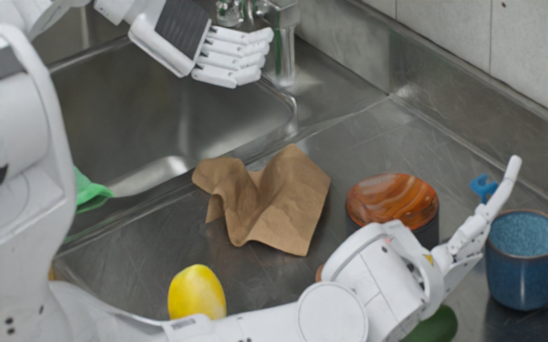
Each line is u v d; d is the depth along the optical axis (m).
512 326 1.700
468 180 1.956
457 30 1.992
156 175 2.490
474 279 1.777
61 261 1.861
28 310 1.225
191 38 1.672
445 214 1.894
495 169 1.972
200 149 2.465
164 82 2.446
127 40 2.383
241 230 1.885
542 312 1.717
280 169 1.928
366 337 1.463
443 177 1.966
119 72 2.392
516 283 1.685
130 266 1.842
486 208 1.558
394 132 2.068
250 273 1.815
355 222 1.782
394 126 2.081
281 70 2.195
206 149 2.447
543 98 1.882
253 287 1.791
